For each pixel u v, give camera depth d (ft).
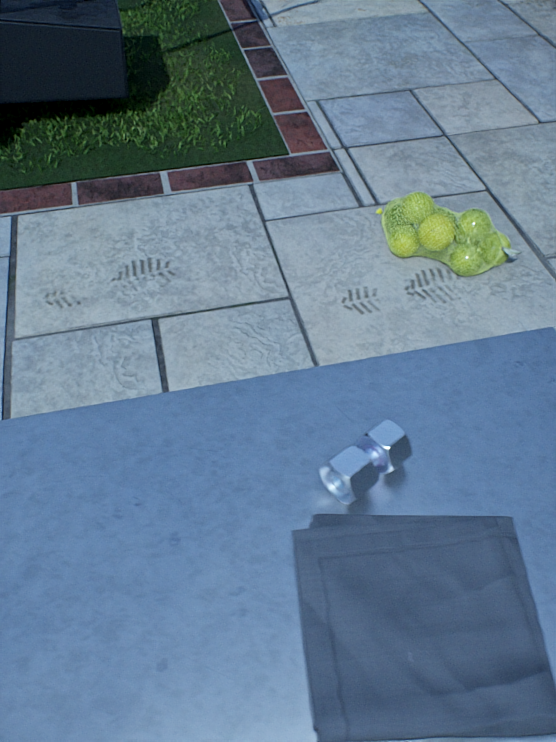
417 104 6.933
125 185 5.979
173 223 5.604
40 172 6.116
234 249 5.367
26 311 4.903
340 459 1.231
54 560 1.192
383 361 1.504
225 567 1.181
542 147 6.359
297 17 8.445
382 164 6.180
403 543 1.193
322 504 1.263
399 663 1.056
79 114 6.796
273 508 1.258
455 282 5.082
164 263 5.257
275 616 1.122
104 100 7.019
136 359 4.577
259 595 1.147
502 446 1.348
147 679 1.057
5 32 5.885
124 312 4.890
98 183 6.002
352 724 0.980
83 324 4.810
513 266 5.205
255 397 1.437
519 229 5.540
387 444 1.253
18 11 5.968
